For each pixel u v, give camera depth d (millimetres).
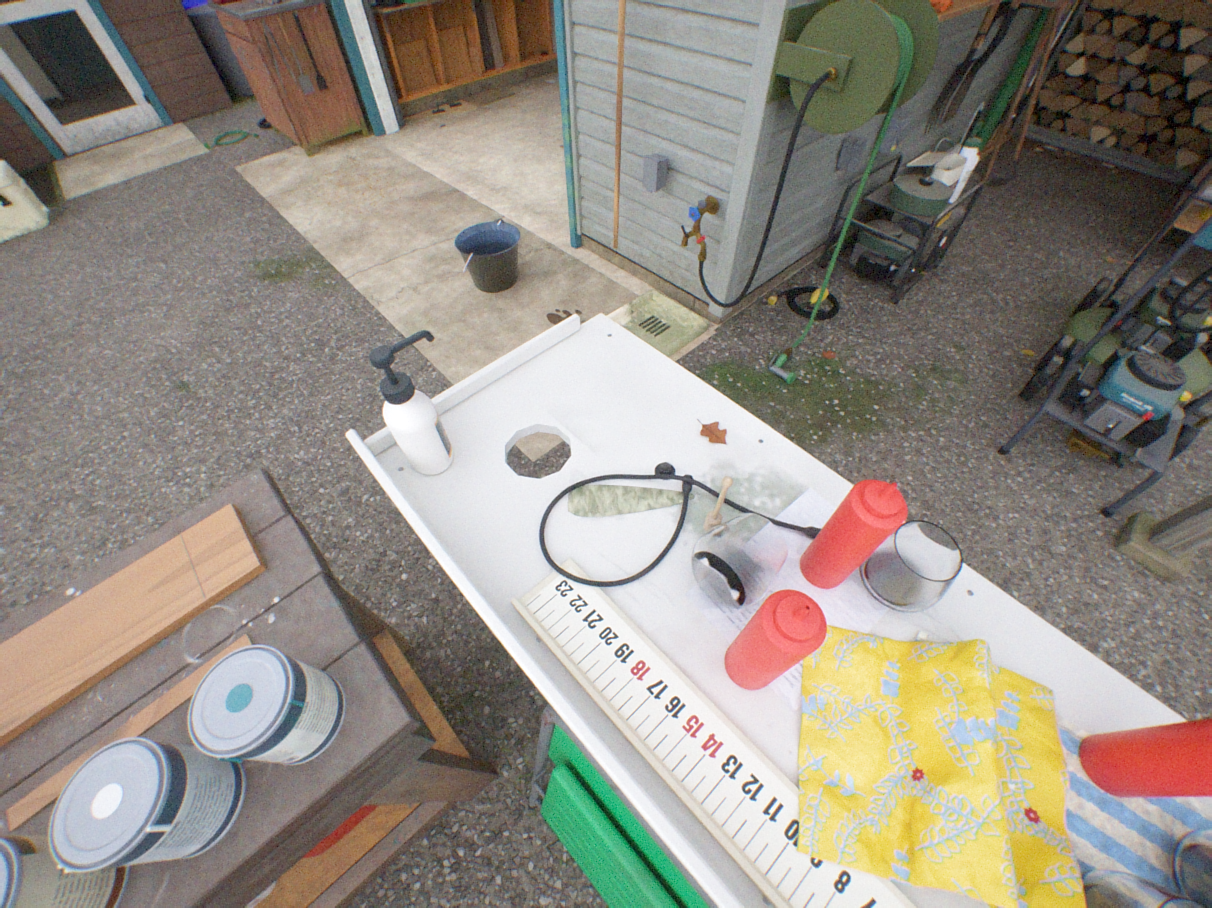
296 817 503
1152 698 479
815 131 1766
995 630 528
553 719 559
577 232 2551
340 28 3166
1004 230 2733
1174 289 1754
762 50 1367
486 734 1261
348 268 2598
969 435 1823
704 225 1928
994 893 349
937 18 1344
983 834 371
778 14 1280
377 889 1062
